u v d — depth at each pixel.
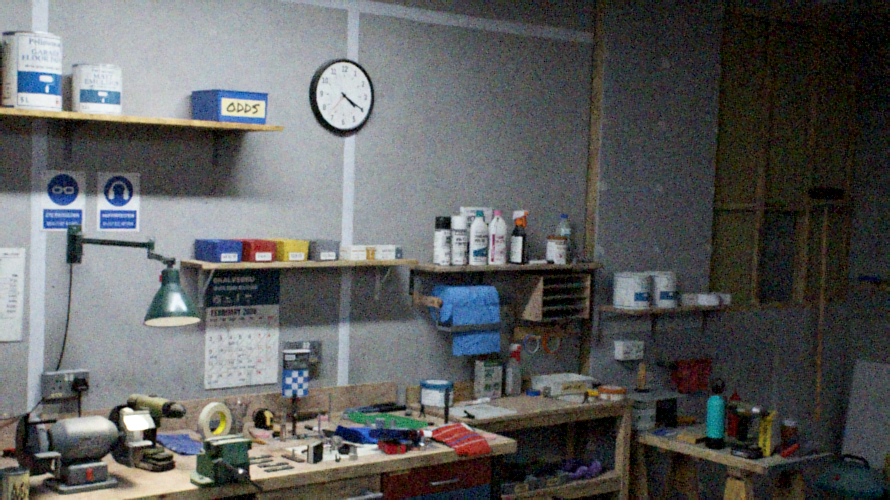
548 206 5.338
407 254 4.869
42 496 3.367
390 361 4.854
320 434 4.223
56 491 3.405
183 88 4.208
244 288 4.409
